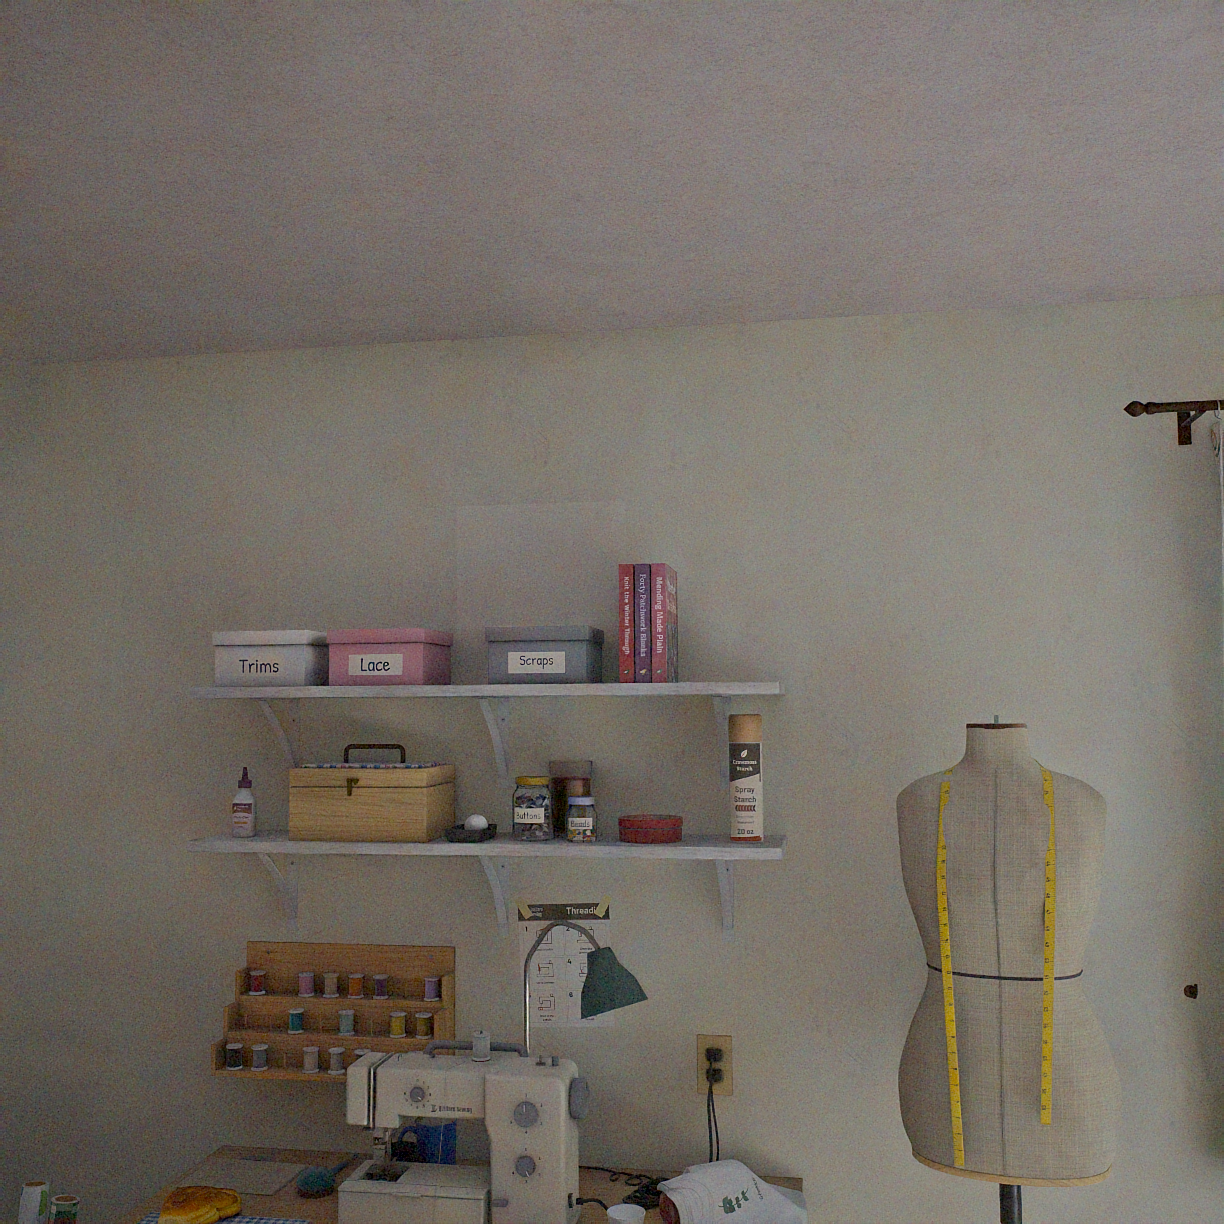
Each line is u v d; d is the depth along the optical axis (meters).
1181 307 2.487
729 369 2.634
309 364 2.797
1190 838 2.414
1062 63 1.575
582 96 1.651
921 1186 2.453
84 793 2.816
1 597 2.887
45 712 2.847
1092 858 2.087
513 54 1.544
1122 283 2.405
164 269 2.292
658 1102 2.551
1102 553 2.479
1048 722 2.474
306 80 1.604
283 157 1.828
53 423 2.896
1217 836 2.406
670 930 2.571
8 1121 2.791
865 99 1.665
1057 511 2.500
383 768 2.490
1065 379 2.515
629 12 1.452
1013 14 1.462
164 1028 2.744
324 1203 2.360
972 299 2.495
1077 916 2.068
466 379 2.732
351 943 2.685
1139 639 2.456
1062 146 1.810
